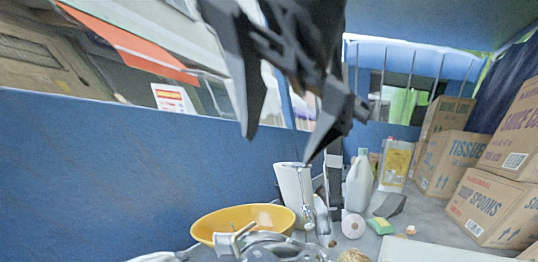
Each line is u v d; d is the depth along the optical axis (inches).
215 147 17.51
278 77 26.76
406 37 49.18
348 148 73.85
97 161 10.26
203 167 16.59
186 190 15.39
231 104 439.09
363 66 57.25
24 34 182.59
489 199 23.18
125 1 173.81
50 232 9.07
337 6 5.02
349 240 21.55
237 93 4.99
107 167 10.67
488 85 50.39
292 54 4.82
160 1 199.10
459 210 30.12
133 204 12.09
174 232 14.92
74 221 9.76
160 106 169.96
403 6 38.28
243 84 4.92
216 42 268.36
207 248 17.00
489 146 25.97
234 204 21.03
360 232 20.67
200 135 15.88
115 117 10.69
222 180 18.88
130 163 11.64
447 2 35.67
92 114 9.83
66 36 204.46
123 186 11.47
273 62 5.25
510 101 39.75
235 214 17.90
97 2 157.86
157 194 13.35
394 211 29.23
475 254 13.30
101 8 160.44
